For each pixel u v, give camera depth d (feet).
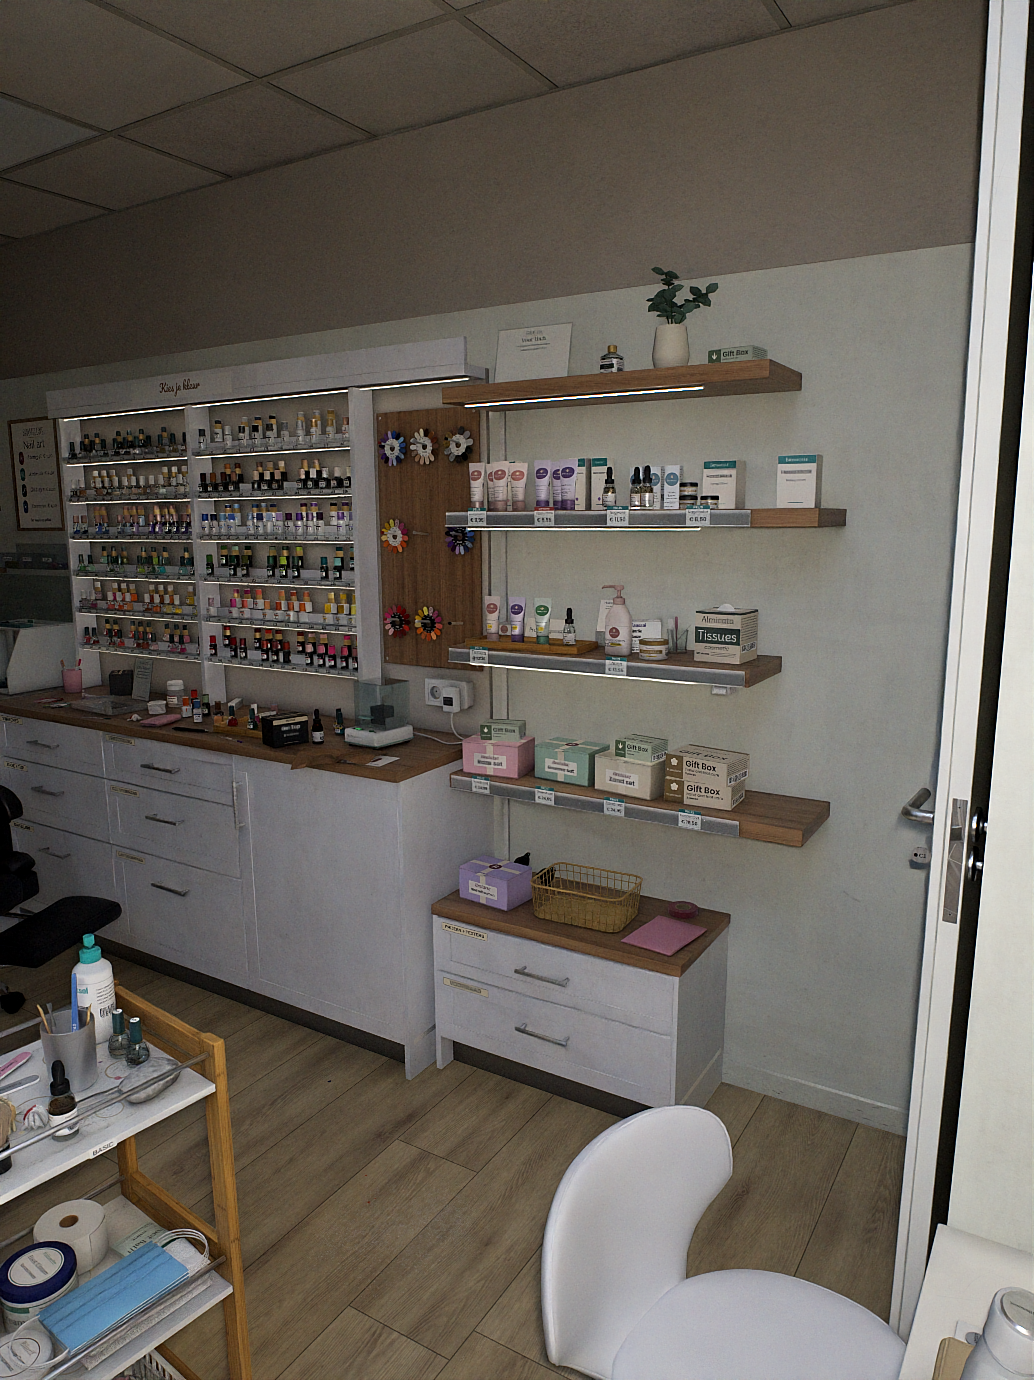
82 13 6.631
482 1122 8.125
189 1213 4.739
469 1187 7.325
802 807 7.613
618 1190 4.489
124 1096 3.983
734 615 7.334
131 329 11.188
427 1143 7.851
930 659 7.193
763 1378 4.086
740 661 7.390
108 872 10.686
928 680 7.225
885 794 7.531
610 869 8.969
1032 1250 3.979
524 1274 6.461
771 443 7.551
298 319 9.840
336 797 8.638
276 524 10.057
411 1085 8.666
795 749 7.854
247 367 9.782
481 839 9.404
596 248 8.029
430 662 9.557
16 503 12.864
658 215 7.706
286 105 8.237
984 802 4.681
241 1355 4.580
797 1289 4.555
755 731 8.009
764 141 7.186
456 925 8.517
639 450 8.141
